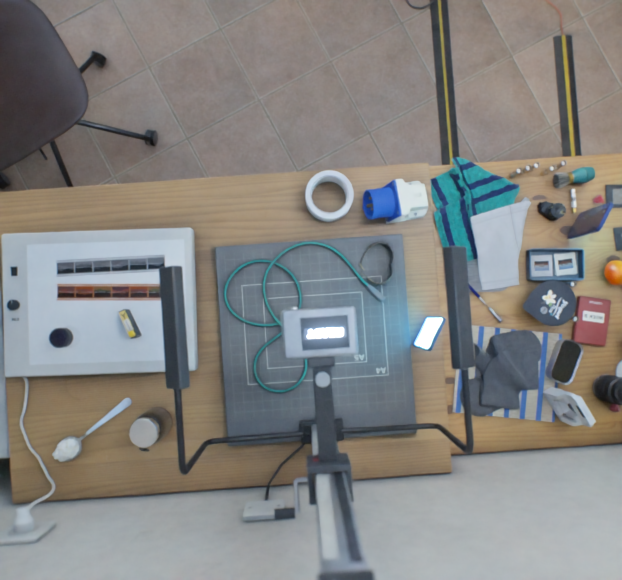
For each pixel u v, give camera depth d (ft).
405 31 7.012
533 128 6.979
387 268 3.942
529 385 4.367
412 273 4.041
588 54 7.002
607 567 2.510
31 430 4.009
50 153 6.961
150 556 2.971
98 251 3.902
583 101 6.988
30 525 3.389
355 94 6.985
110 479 4.001
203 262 4.040
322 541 1.888
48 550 3.147
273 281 3.938
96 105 6.976
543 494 3.482
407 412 3.918
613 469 3.871
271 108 6.979
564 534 2.885
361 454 4.009
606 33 7.009
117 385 4.018
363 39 7.002
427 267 4.042
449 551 2.782
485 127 6.978
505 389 4.418
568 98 6.958
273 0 7.018
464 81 6.998
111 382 4.018
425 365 4.025
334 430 2.734
